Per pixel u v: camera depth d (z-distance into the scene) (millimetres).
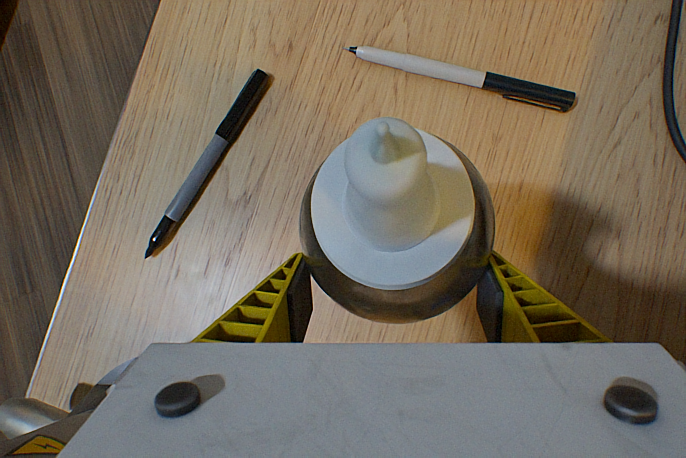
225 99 344
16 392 1346
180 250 336
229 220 335
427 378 73
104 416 68
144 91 351
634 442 59
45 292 1366
